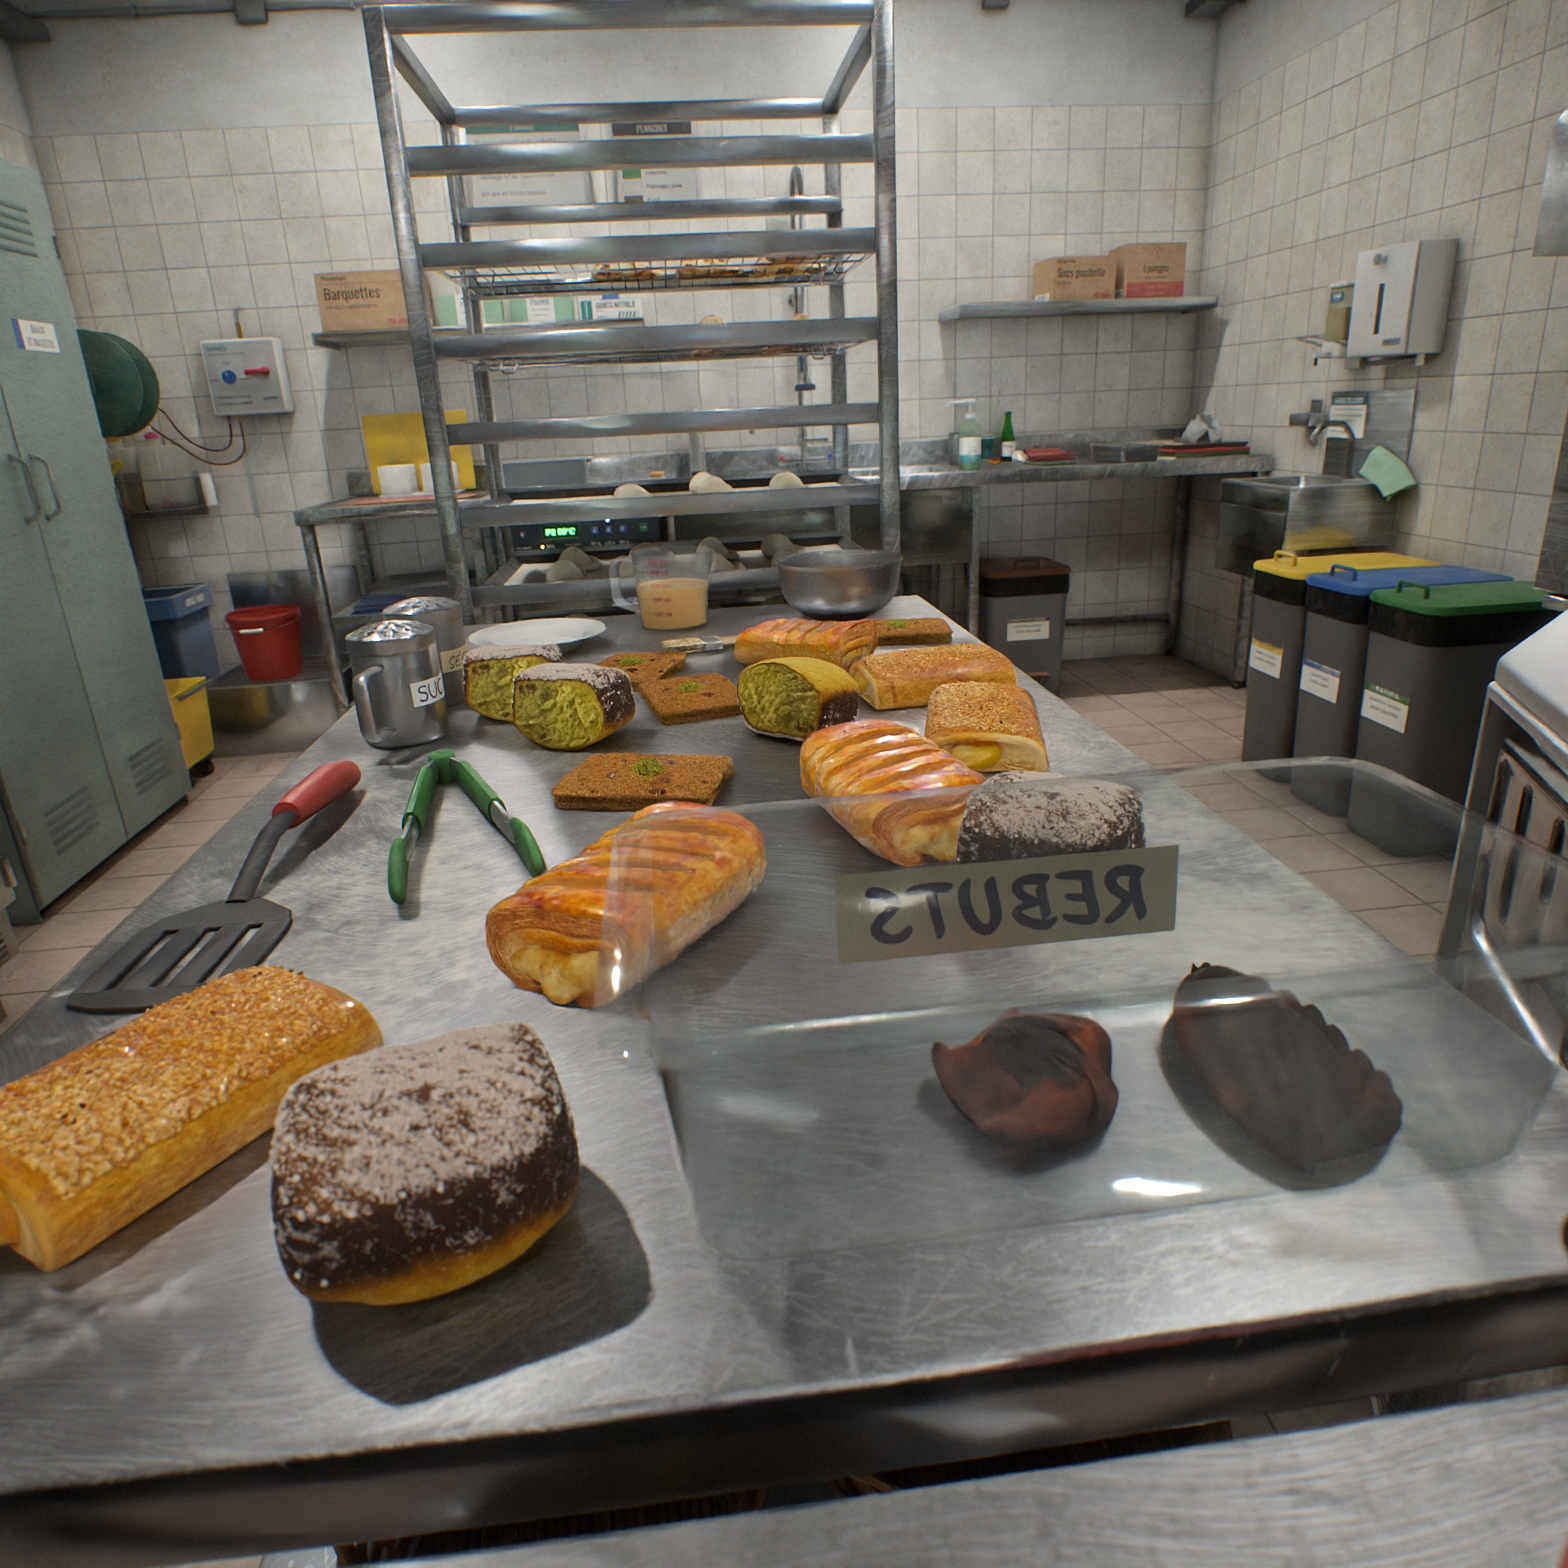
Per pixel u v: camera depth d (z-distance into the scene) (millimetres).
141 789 3121
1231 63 3854
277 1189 294
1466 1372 310
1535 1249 312
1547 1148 352
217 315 3876
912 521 3770
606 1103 403
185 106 3638
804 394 4215
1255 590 3119
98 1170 338
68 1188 331
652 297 4028
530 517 1427
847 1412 285
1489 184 2707
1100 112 3980
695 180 3896
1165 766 3338
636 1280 319
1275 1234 323
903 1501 250
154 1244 341
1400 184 3037
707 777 716
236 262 3823
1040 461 4197
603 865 520
